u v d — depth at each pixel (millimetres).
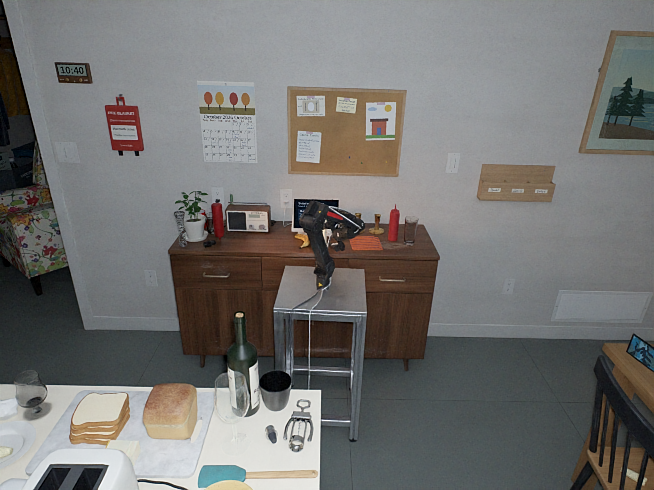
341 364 2757
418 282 2369
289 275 2168
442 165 2546
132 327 2995
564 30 2252
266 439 1109
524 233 2732
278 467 1039
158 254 2777
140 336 2949
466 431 2313
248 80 2344
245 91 2362
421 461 2141
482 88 2369
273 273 2340
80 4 2188
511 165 2541
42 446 1059
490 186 2539
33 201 3682
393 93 2364
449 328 3016
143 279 2852
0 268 3719
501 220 2694
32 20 2217
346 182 2586
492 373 2723
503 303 2948
